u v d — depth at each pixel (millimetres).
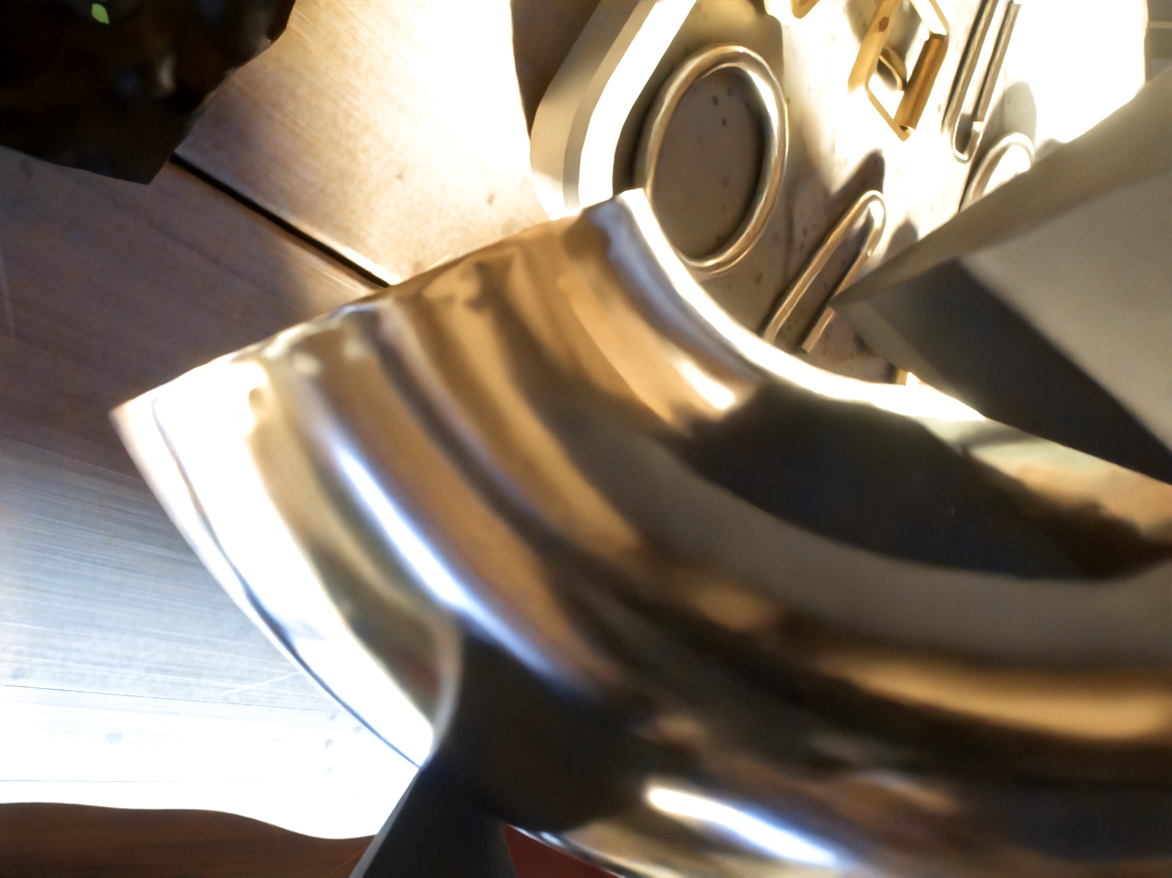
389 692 80
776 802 76
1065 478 81
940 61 253
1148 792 73
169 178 133
